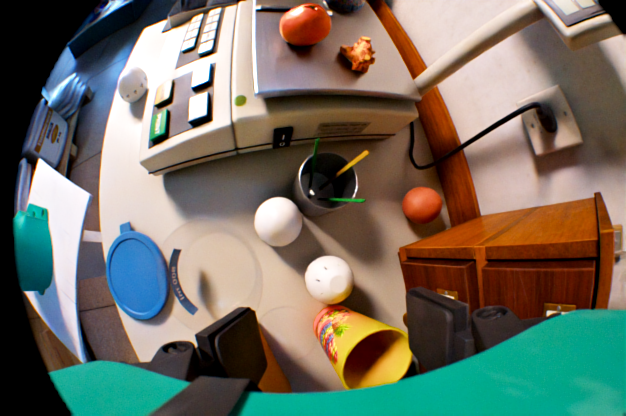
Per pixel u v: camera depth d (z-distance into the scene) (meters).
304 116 0.208
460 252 0.176
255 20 0.161
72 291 0.113
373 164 0.343
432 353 0.063
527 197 0.264
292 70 0.177
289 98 0.195
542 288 0.096
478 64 0.256
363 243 0.323
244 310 0.077
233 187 0.256
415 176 0.376
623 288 0.098
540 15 0.063
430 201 0.307
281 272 0.272
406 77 0.239
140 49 0.164
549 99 0.158
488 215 0.314
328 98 0.213
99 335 0.523
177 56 0.156
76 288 0.122
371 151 0.344
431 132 0.384
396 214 0.351
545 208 0.203
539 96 0.170
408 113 0.259
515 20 0.090
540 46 0.137
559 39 0.098
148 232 0.200
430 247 0.211
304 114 0.205
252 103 0.179
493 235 0.172
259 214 0.218
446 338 0.054
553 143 0.179
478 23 0.205
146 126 0.151
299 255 0.284
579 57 0.086
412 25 0.331
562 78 0.135
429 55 0.338
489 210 0.341
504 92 0.239
